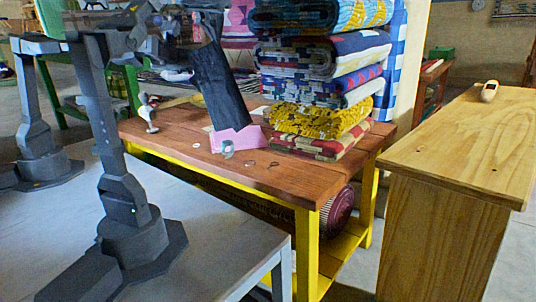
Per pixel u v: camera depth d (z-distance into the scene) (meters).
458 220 0.729
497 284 1.051
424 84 1.911
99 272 0.537
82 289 0.505
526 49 3.083
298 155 0.848
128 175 0.580
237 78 4.537
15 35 0.779
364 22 0.723
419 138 0.826
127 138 1.068
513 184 0.600
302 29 0.651
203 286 0.567
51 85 2.555
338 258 1.040
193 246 0.667
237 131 0.974
